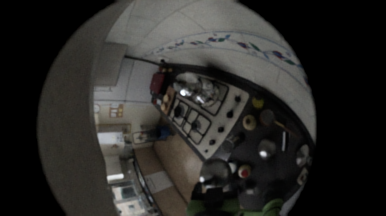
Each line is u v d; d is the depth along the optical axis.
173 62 0.726
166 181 2.381
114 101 1.015
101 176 0.065
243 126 0.390
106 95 0.892
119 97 1.030
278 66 0.063
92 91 0.052
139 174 2.408
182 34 0.182
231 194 0.110
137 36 0.227
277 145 0.223
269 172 0.237
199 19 0.082
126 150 2.827
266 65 0.106
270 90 0.205
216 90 0.343
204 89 0.390
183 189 2.141
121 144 2.558
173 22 0.117
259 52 0.084
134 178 2.532
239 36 0.082
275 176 0.196
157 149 3.239
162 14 0.079
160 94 0.999
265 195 0.189
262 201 0.187
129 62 0.811
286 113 0.173
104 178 0.075
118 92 0.979
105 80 0.407
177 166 2.318
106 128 1.856
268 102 0.259
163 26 0.144
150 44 0.336
